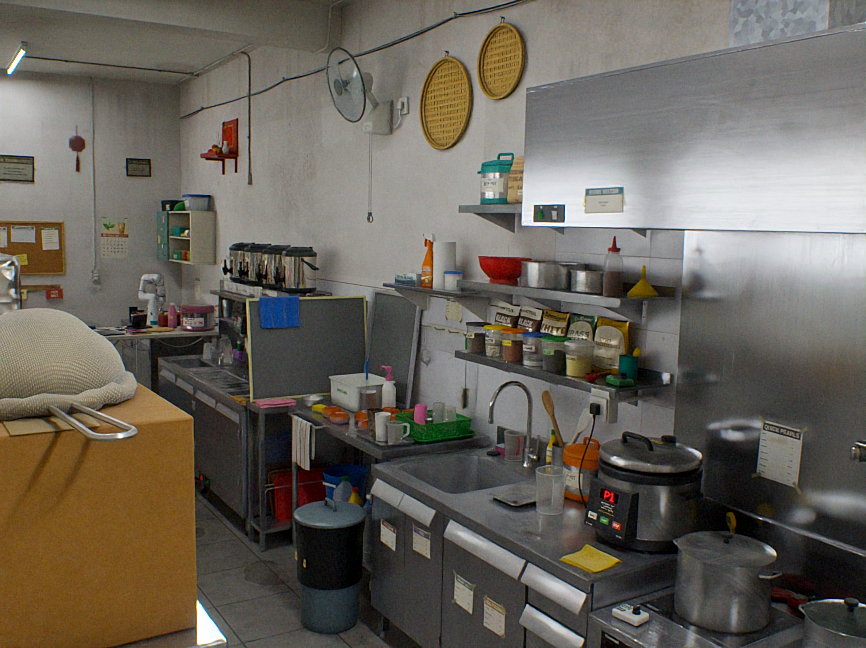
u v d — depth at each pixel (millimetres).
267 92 6354
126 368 8190
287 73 6009
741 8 2345
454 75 4183
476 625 2988
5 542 429
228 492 5026
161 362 6257
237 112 6944
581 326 3348
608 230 3327
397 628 3807
